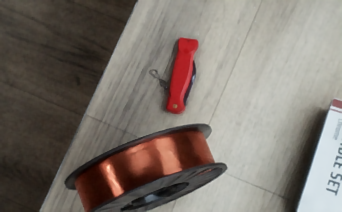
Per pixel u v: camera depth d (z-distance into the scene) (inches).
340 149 38.68
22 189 68.65
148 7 44.51
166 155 35.18
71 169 42.66
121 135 42.87
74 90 70.39
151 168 34.84
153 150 35.11
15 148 69.59
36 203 68.24
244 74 43.08
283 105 42.47
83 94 70.23
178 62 42.87
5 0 73.10
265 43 43.39
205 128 37.54
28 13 72.58
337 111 39.14
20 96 70.71
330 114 39.14
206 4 44.24
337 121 39.02
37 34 72.00
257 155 41.95
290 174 41.55
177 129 35.42
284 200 41.25
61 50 71.41
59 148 69.24
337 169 38.46
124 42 44.14
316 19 43.46
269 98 42.63
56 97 70.39
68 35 71.70
